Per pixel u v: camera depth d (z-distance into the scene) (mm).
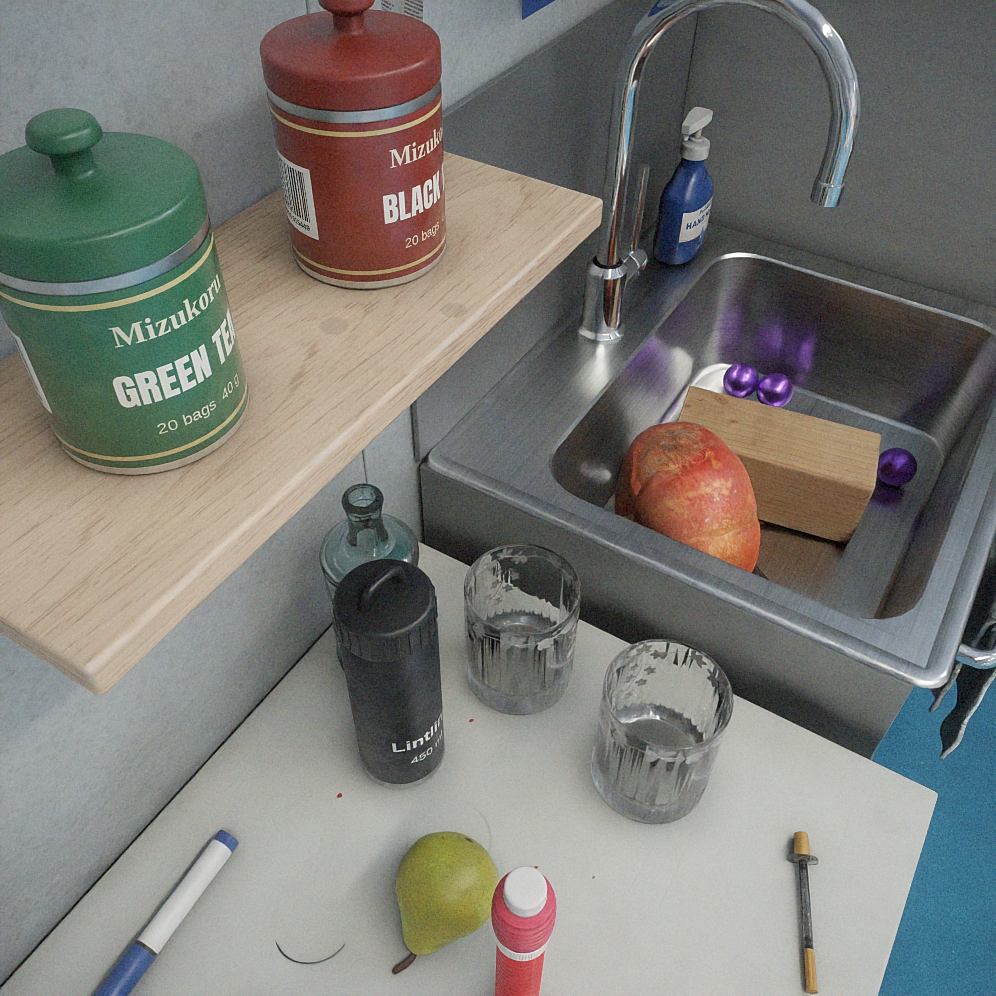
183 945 638
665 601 789
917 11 915
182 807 707
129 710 634
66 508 374
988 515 813
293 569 747
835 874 678
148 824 709
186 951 636
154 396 361
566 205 548
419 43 430
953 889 1432
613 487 1046
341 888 666
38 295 324
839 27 960
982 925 1396
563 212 542
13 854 589
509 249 514
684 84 1057
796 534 1003
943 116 960
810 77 1004
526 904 464
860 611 932
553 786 722
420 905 604
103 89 436
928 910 1410
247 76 508
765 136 1069
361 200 447
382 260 472
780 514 993
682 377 1143
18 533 365
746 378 1129
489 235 524
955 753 1592
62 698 572
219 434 394
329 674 790
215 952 635
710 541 804
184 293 346
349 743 746
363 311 471
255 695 773
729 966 634
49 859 622
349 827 697
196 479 387
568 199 553
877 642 720
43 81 409
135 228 317
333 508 765
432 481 860
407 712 641
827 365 1136
